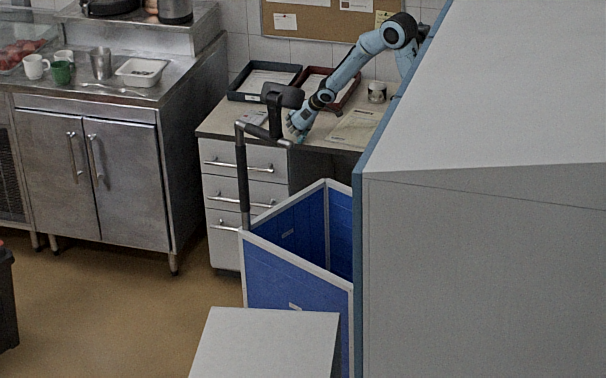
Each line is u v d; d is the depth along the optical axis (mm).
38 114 4229
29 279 4556
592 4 2184
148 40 4424
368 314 1879
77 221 4476
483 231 1710
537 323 1774
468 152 1701
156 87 4137
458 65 2041
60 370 4021
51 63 4169
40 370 4024
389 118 1899
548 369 1819
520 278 1736
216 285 4481
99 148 4223
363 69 4532
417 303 1831
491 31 2168
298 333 2808
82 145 4243
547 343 1790
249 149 4082
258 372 2675
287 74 4537
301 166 4247
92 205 4400
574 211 1637
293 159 4125
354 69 3684
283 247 3837
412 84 2006
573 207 1634
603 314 1722
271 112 3226
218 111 4267
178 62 4344
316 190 3868
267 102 3217
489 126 1769
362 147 3959
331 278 3353
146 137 4119
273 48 4615
